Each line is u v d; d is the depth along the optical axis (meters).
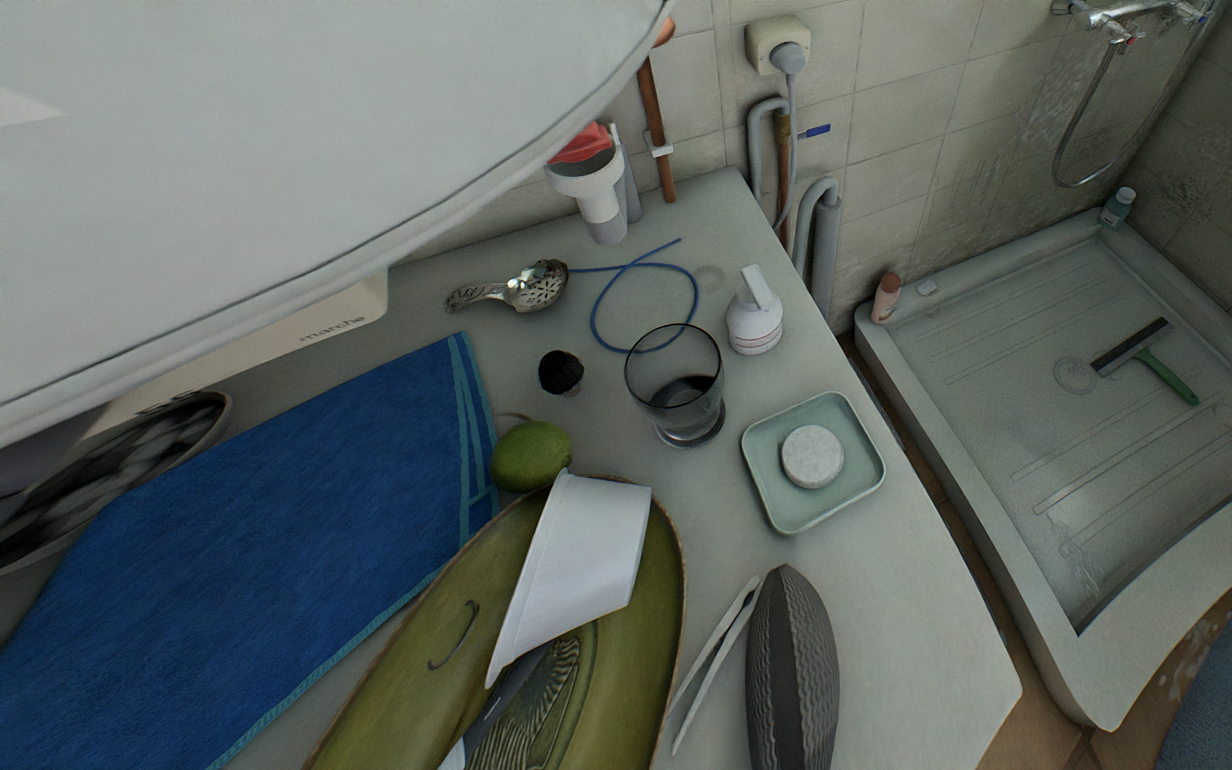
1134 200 1.683
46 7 0.116
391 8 0.152
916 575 0.558
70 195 0.133
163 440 0.633
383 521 0.579
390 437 0.622
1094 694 1.053
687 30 0.729
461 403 0.643
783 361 0.702
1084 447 1.333
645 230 0.835
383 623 0.551
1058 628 1.082
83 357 0.155
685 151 0.869
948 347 1.503
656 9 0.274
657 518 0.550
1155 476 1.302
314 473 0.608
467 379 0.666
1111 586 1.178
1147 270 1.641
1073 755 1.122
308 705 0.537
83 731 0.546
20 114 0.122
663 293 0.763
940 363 1.471
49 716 0.553
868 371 1.505
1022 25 1.021
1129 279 1.671
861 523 0.582
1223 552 1.173
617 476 0.604
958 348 1.500
